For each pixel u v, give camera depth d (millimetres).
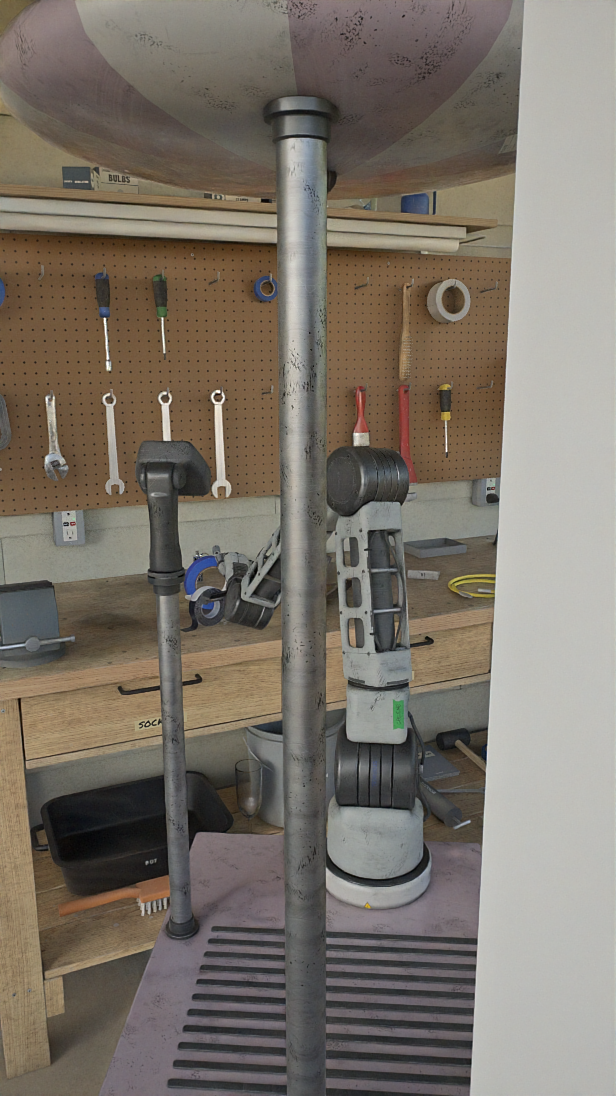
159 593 1156
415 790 1326
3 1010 1730
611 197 160
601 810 179
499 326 2555
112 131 720
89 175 1812
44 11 604
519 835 206
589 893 185
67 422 2091
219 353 2214
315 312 670
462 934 1284
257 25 559
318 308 671
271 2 544
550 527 184
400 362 2396
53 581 2216
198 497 2273
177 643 1181
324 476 709
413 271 2397
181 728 1212
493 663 208
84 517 2214
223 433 2264
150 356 2142
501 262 2511
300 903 791
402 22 558
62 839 2222
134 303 2098
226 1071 1042
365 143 707
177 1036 1095
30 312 2003
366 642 1330
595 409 169
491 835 216
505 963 217
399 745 1337
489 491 2674
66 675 1584
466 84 622
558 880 194
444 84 619
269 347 2267
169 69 605
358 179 817
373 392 2425
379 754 1330
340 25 557
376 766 1323
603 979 184
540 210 177
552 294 176
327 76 600
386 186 858
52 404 2028
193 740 2481
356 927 1300
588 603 176
